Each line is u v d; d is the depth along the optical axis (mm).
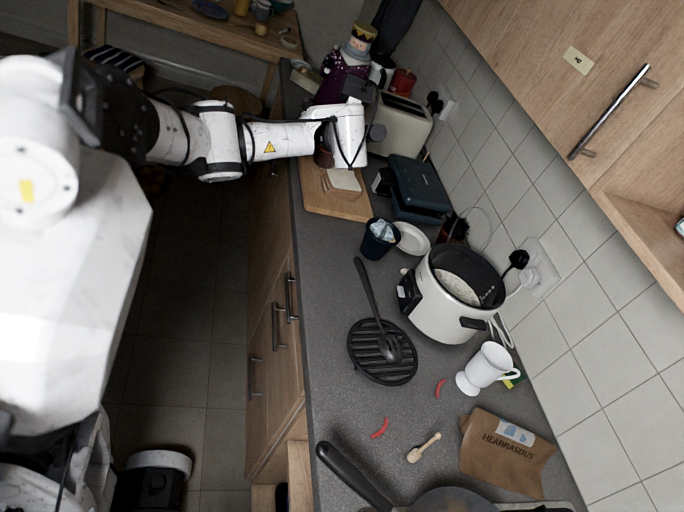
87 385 391
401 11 2217
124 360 1765
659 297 925
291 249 1429
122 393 1679
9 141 279
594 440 1004
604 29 788
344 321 1097
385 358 1044
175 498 1343
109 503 895
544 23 933
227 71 3299
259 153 841
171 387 1763
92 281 380
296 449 1244
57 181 309
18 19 2867
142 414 1656
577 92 822
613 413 974
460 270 1246
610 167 733
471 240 1537
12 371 327
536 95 920
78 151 330
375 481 854
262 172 2188
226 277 2236
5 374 328
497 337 1272
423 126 1639
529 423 1099
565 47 867
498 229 1419
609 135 744
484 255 1461
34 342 325
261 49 2520
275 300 1513
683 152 707
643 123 691
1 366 322
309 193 1358
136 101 563
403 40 2357
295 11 3024
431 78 1992
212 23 2393
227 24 2457
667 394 880
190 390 1784
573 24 858
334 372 986
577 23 849
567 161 817
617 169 720
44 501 631
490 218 1463
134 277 472
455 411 1039
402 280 1177
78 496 689
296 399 1136
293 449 1241
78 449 729
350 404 947
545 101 893
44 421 376
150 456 1394
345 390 966
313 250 1227
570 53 852
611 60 764
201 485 1571
